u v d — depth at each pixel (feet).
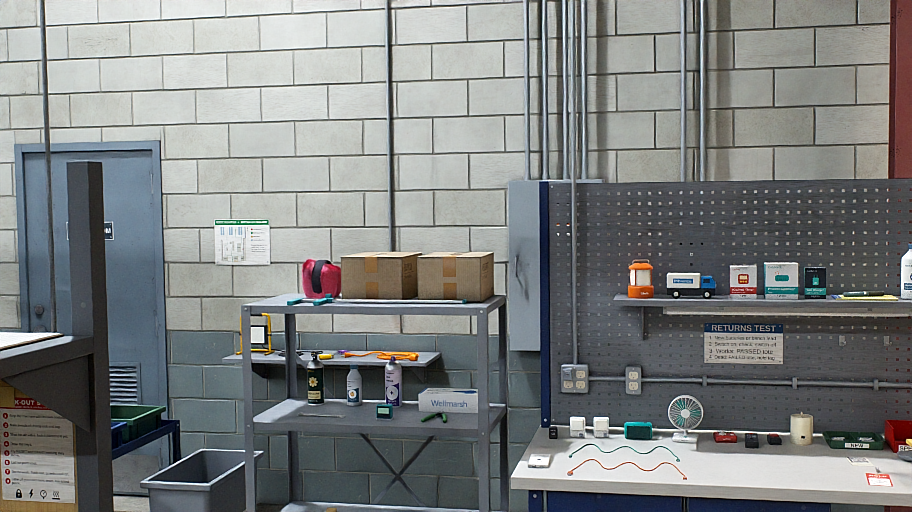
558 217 12.833
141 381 20.336
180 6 19.673
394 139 18.998
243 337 12.326
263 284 19.683
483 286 12.351
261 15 19.381
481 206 18.750
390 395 13.094
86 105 20.190
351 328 19.387
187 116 19.783
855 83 17.364
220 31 19.545
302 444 19.723
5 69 20.494
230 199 19.730
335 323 19.444
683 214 12.528
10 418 4.959
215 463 13.980
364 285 12.464
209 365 20.026
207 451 13.999
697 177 17.957
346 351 19.041
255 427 12.378
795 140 17.594
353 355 18.565
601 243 12.747
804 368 12.356
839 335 12.253
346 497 19.608
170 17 19.728
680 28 17.862
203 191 19.810
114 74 20.035
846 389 12.274
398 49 18.881
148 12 19.813
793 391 12.397
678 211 12.538
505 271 18.736
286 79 19.343
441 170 18.855
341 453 19.579
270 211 19.563
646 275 12.173
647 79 18.027
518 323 18.213
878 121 17.313
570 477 10.709
